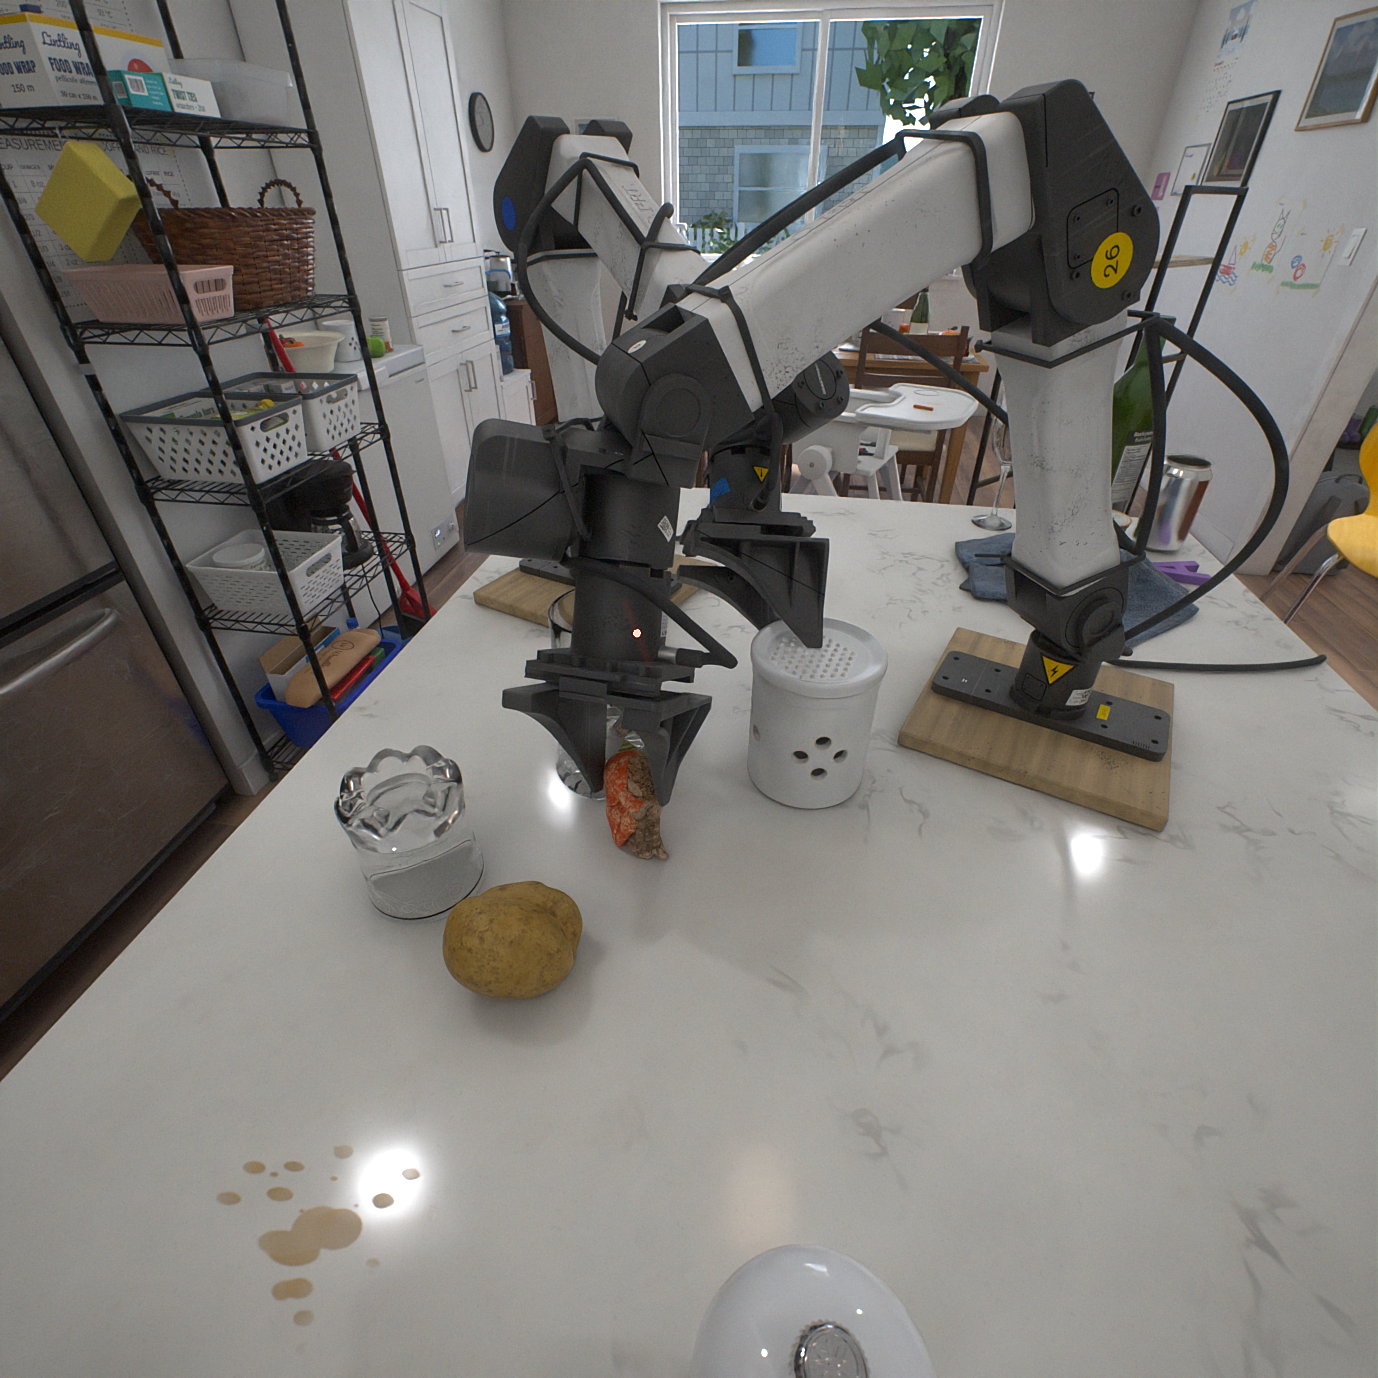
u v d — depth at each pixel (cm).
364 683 185.5
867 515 106.6
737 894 49.2
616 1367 29.1
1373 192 242.3
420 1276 31.5
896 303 37.4
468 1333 29.9
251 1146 35.8
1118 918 47.4
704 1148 35.9
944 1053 39.9
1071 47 394.7
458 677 70.8
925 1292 31.1
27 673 120.6
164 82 114.2
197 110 120.7
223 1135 36.2
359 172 258.8
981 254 36.6
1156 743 59.0
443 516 301.5
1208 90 358.3
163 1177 34.6
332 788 57.6
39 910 131.4
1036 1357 29.3
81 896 139.3
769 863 51.4
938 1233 32.9
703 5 415.1
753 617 58.3
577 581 41.5
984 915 47.7
